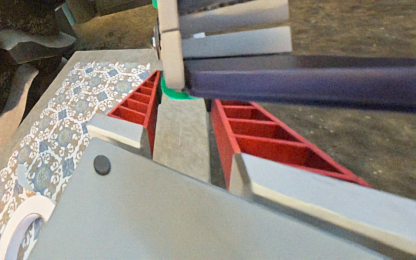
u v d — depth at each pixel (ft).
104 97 0.825
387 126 1.127
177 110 0.587
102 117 0.236
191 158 0.461
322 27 1.848
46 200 0.522
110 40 4.296
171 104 0.616
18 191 0.659
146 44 3.330
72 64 1.298
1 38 1.149
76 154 0.655
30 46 1.270
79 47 4.996
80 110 0.841
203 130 0.499
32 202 0.541
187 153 0.475
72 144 0.702
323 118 1.307
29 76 1.423
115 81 0.877
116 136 0.197
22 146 0.853
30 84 1.415
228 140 0.167
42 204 0.519
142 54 0.943
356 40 1.594
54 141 0.768
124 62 0.971
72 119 0.820
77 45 5.207
